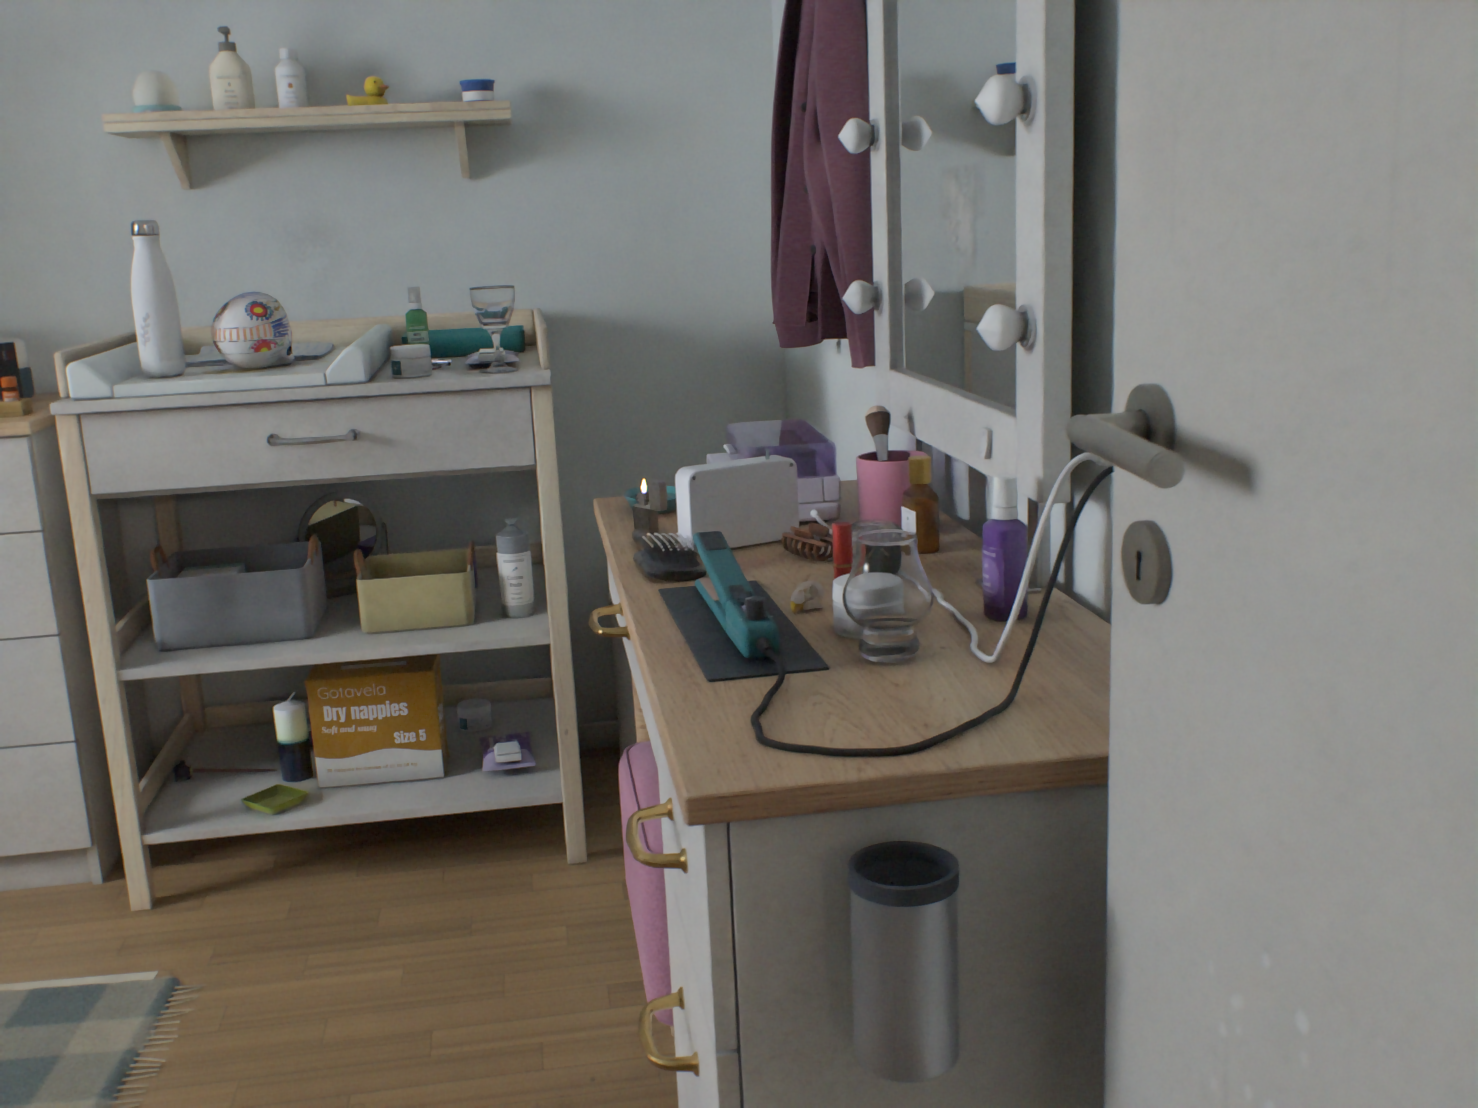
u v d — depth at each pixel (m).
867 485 1.785
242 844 2.814
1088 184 1.415
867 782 1.046
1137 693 0.936
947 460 1.966
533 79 2.914
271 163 2.873
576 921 2.445
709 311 3.071
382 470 2.449
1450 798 0.634
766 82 2.985
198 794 2.701
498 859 2.697
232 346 2.439
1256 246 0.750
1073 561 1.533
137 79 2.712
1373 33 0.641
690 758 1.097
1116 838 0.987
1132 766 0.952
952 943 1.018
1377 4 0.637
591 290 3.023
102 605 2.425
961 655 1.316
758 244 3.056
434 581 2.606
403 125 2.814
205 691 3.084
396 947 2.385
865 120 2.206
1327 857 0.734
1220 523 0.812
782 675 1.250
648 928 1.704
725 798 1.032
